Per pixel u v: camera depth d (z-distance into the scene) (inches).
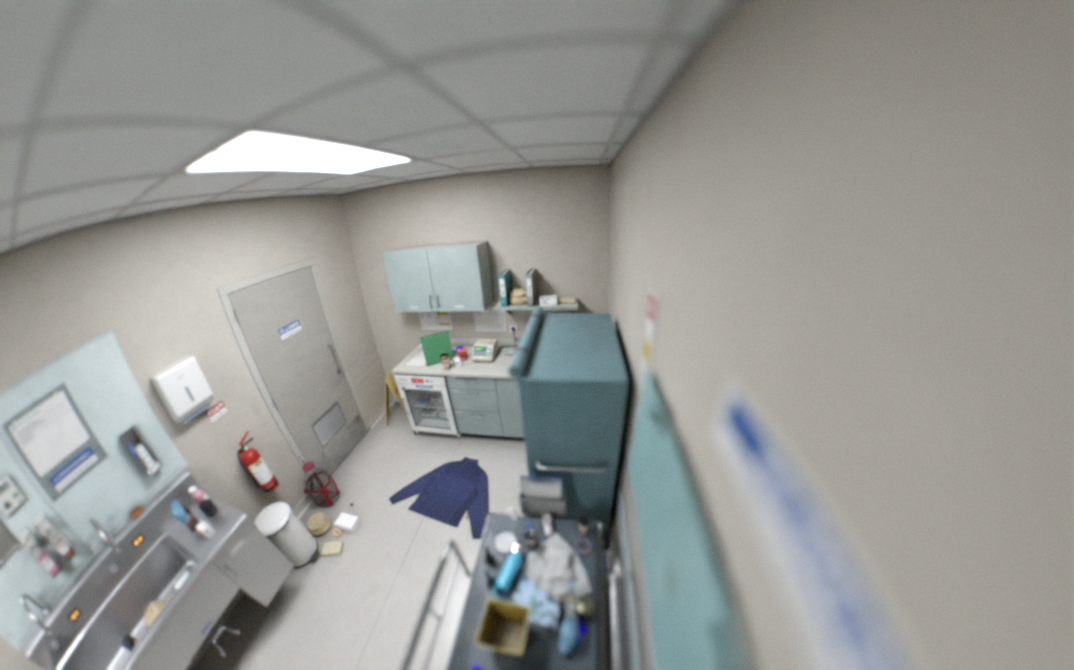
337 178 71.77
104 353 31.17
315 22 12.22
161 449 42.86
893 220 6.84
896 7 3.92
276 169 45.79
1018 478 2.55
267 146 32.31
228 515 46.94
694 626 17.15
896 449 6.70
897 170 6.28
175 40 7.42
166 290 46.03
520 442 122.89
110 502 27.60
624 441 66.37
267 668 39.36
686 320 28.97
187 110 15.05
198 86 12.88
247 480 66.71
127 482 32.80
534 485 59.83
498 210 105.31
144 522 33.22
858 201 8.27
